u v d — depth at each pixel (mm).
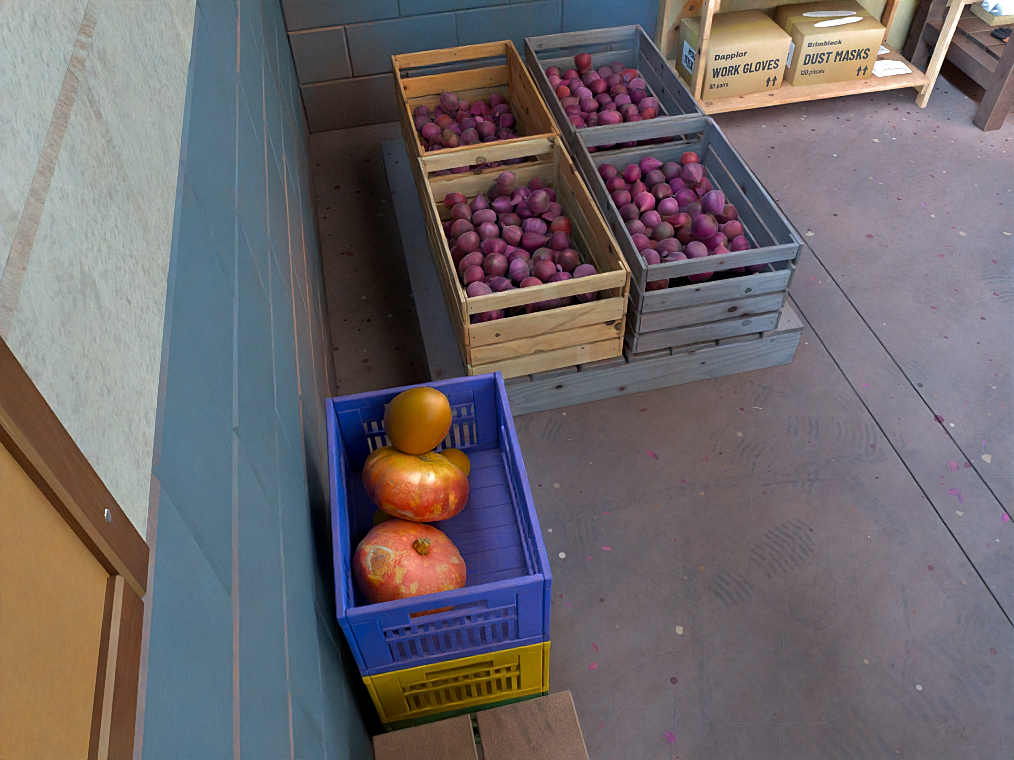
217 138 1044
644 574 1815
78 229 494
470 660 1262
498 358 1943
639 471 2004
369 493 1279
